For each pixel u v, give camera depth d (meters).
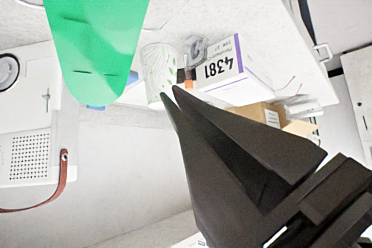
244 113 0.819
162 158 0.855
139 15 0.146
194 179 0.076
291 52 0.439
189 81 0.385
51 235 0.523
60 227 0.540
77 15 0.132
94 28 0.137
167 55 0.369
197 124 0.111
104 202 0.640
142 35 0.340
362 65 2.152
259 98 0.491
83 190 0.600
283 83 0.628
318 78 0.611
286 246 0.064
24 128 0.306
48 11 0.126
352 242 0.068
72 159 0.320
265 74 0.451
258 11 0.306
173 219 0.776
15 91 0.322
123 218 0.676
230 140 0.087
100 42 0.143
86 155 0.626
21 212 0.488
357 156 2.558
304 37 0.419
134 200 0.719
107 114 0.672
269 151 0.077
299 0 1.050
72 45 0.139
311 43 0.659
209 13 0.302
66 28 0.133
